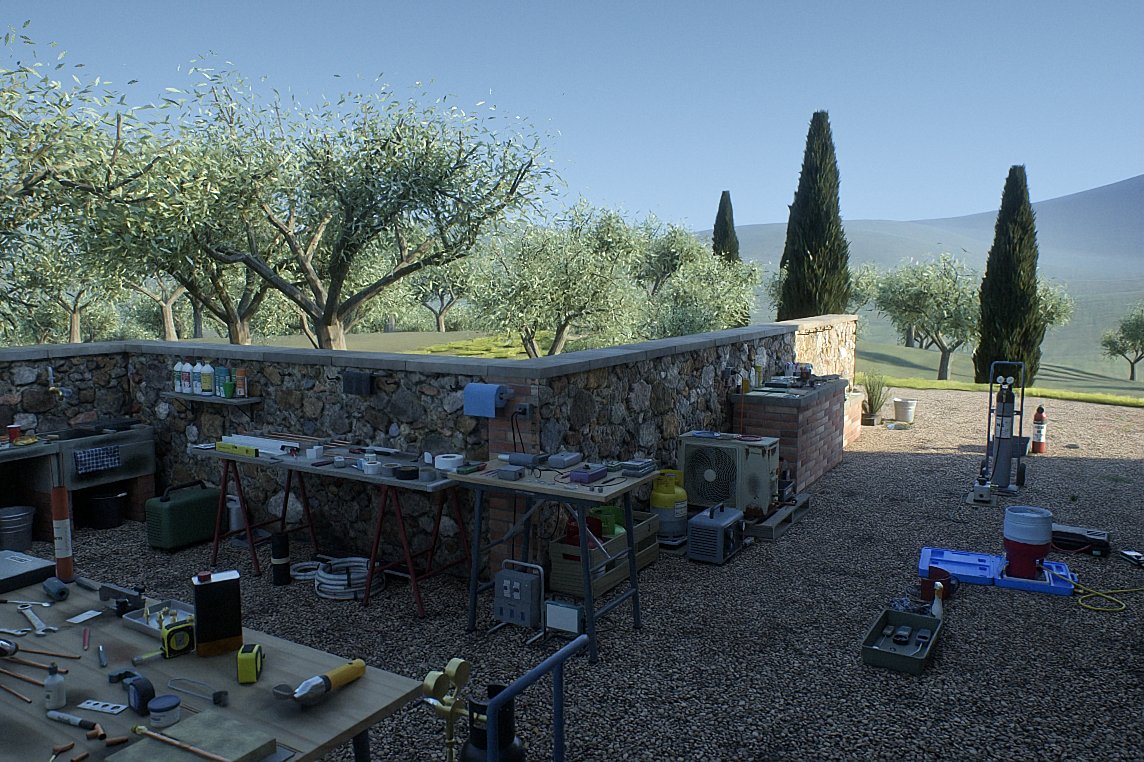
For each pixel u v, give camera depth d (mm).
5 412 6049
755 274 40565
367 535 5624
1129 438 9577
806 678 3884
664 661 4060
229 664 2131
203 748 1685
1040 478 7707
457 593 4951
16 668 2115
